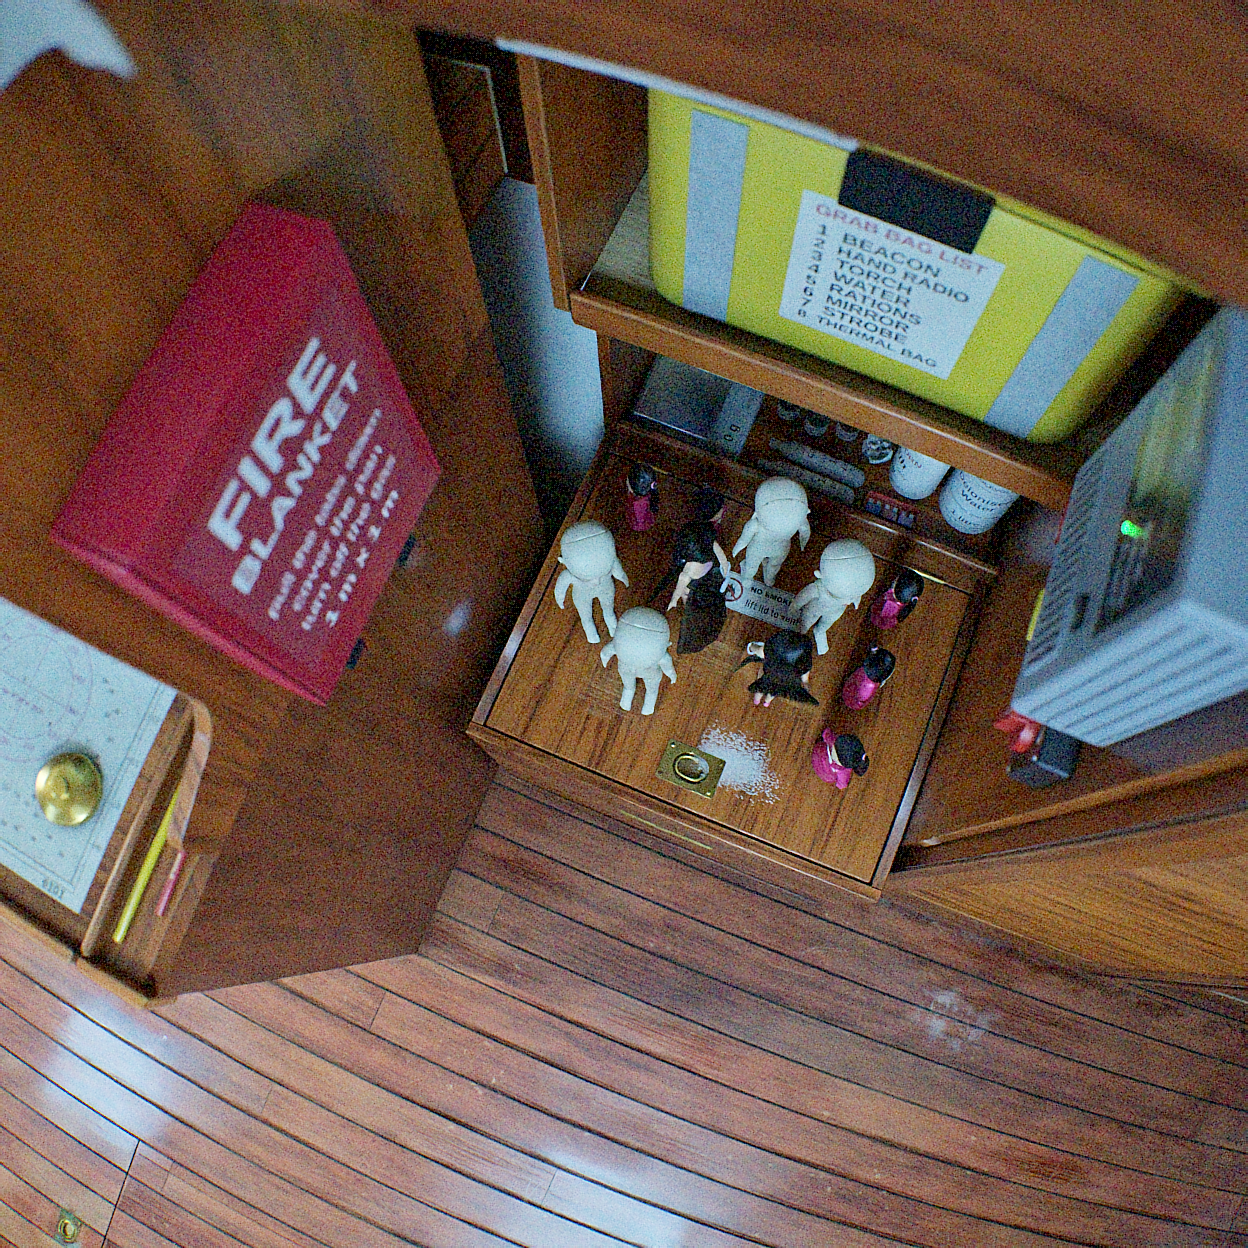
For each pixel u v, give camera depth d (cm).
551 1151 150.2
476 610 118.2
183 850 67.6
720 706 122.8
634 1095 152.6
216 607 50.5
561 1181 148.8
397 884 130.6
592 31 25.5
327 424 54.6
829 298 80.0
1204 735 51.0
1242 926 76.2
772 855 117.9
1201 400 48.3
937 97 22.9
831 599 102.5
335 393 54.1
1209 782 51.5
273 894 87.7
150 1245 144.1
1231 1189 143.5
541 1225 146.7
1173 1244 141.4
